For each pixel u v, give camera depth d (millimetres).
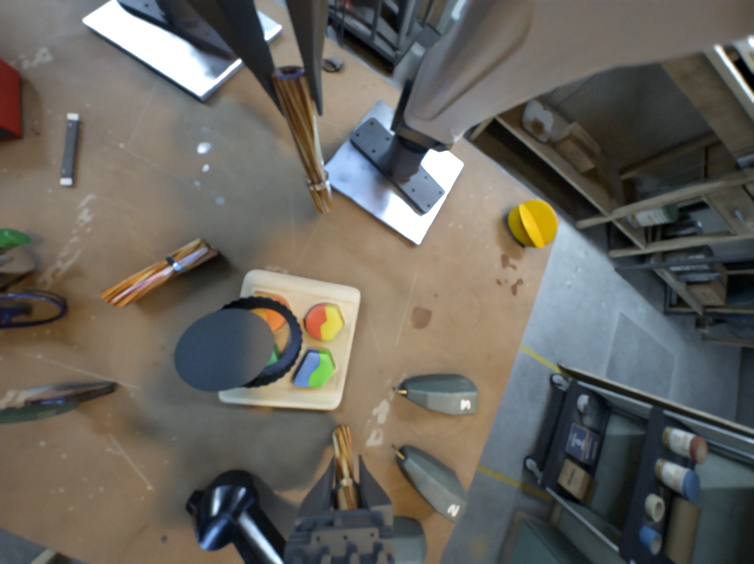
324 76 313
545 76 66
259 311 227
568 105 1286
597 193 1342
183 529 212
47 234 210
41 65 222
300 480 245
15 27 218
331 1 1105
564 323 1435
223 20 88
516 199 382
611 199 1376
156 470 212
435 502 236
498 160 1450
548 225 318
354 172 296
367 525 122
